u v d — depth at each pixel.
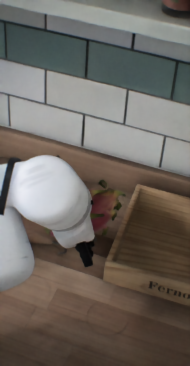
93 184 1.129
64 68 0.994
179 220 1.060
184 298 0.921
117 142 1.060
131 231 1.033
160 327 0.896
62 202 0.606
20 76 1.038
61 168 0.612
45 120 1.085
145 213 1.068
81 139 1.084
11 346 0.855
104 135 1.060
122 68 0.955
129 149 1.060
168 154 1.037
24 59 1.011
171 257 0.993
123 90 0.982
